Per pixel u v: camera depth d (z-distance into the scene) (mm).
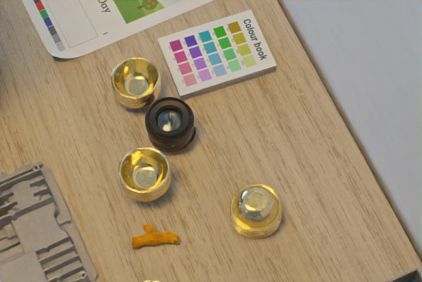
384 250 1271
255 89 1392
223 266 1267
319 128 1359
